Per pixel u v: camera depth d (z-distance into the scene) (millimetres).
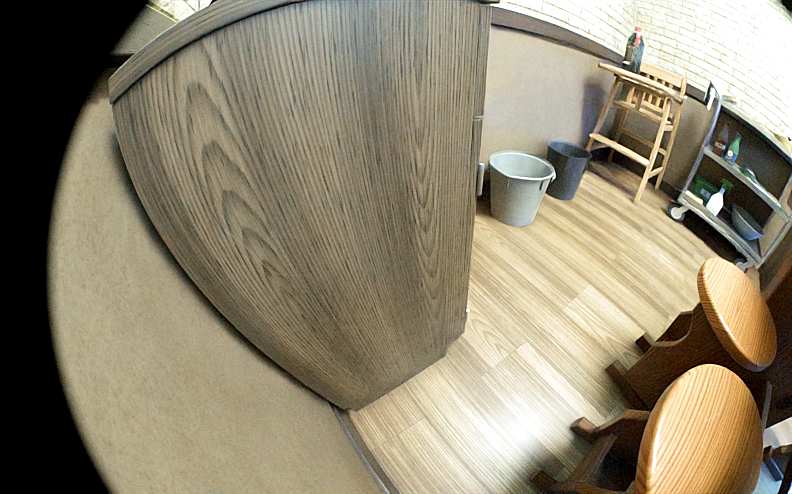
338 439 416
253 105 125
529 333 788
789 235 716
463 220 389
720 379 238
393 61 175
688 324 555
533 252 1031
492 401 644
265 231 200
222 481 84
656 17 805
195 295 185
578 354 740
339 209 245
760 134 609
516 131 1126
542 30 747
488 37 206
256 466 138
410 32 161
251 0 57
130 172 62
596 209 1291
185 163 106
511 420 609
